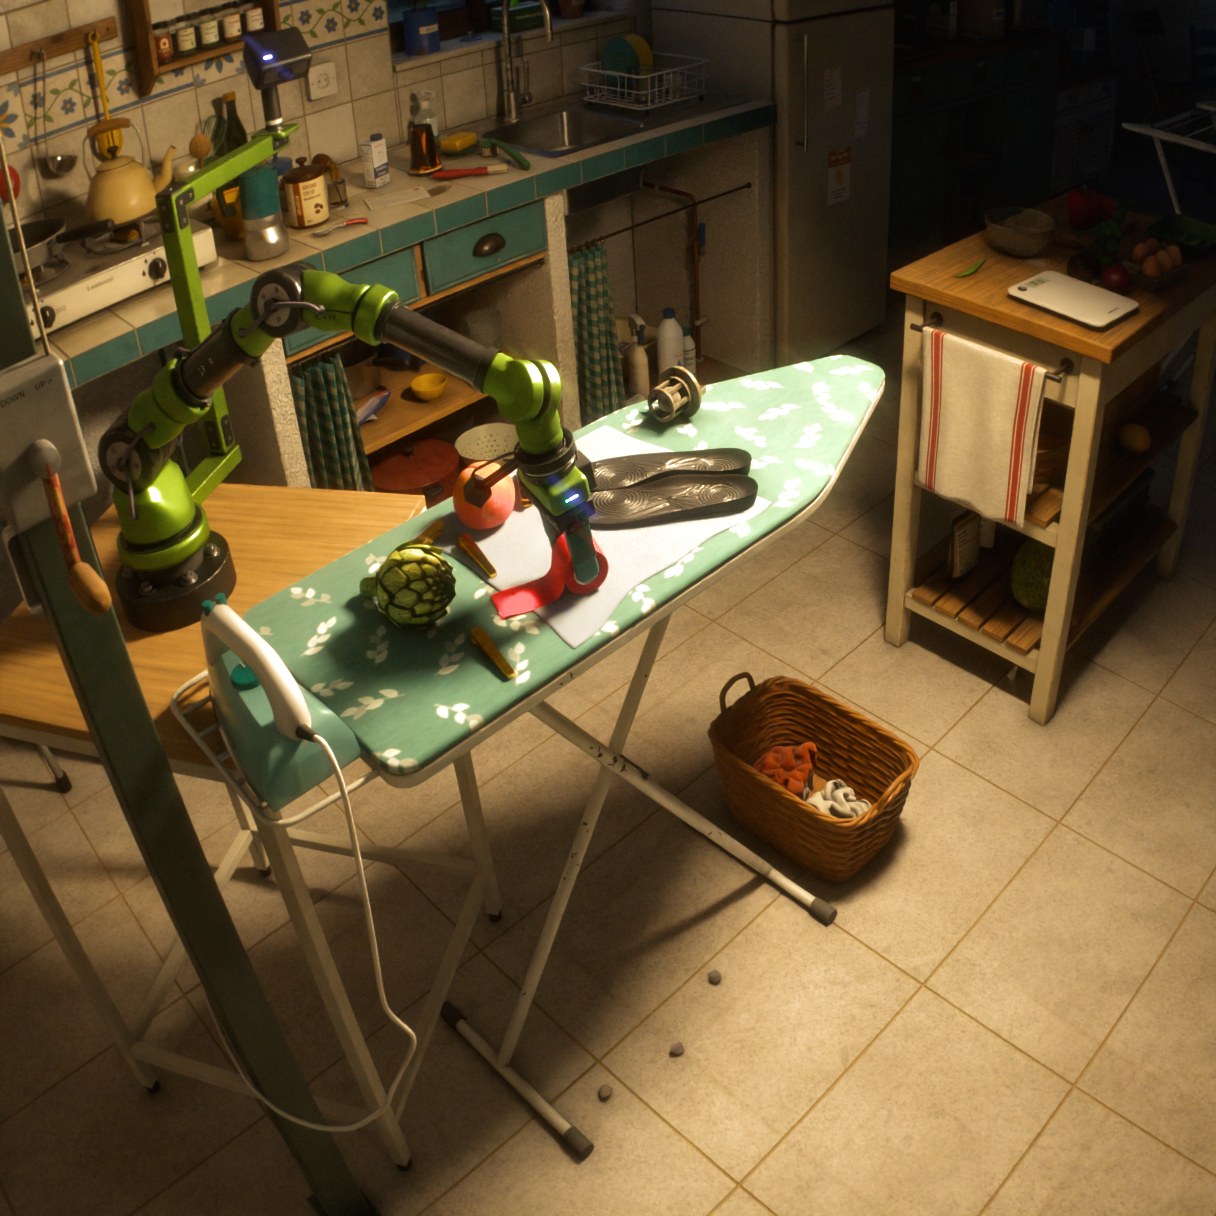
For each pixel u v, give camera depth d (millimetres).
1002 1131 1729
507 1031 1829
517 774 2430
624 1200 1663
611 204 3786
